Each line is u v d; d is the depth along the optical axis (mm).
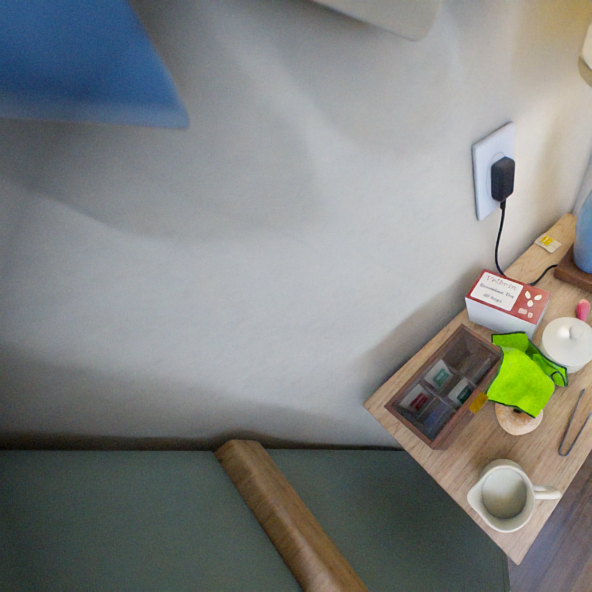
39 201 100
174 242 134
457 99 208
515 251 480
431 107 196
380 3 103
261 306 187
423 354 386
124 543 126
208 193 133
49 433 141
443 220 280
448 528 446
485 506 231
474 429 338
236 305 174
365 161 182
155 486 158
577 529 944
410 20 115
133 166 111
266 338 205
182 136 116
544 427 339
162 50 101
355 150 173
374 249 233
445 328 406
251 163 139
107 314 131
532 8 211
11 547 101
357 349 299
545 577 884
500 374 298
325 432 352
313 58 133
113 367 145
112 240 119
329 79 142
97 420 154
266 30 117
